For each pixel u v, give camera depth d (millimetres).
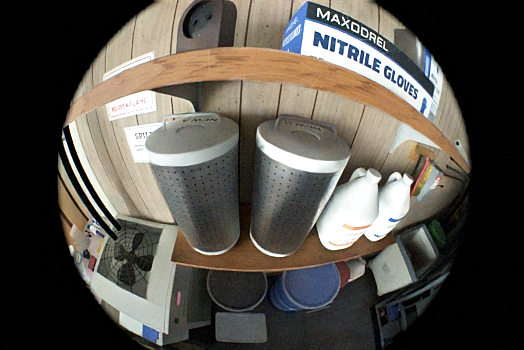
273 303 1052
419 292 494
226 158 253
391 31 171
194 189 240
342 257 439
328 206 464
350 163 515
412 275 655
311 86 69
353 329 801
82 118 248
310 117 401
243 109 378
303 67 62
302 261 430
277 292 873
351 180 435
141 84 55
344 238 407
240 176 524
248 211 573
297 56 58
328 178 241
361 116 396
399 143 428
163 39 207
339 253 452
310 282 728
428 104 111
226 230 369
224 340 674
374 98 70
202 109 361
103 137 343
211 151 217
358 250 458
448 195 977
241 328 796
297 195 262
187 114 240
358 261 1200
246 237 485
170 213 644
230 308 633
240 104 370
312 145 250
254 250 450
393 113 75
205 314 761
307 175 232
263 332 782
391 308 752
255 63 60
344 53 95
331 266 810
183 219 292
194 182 232
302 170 229
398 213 374
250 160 485
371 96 69
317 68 62
